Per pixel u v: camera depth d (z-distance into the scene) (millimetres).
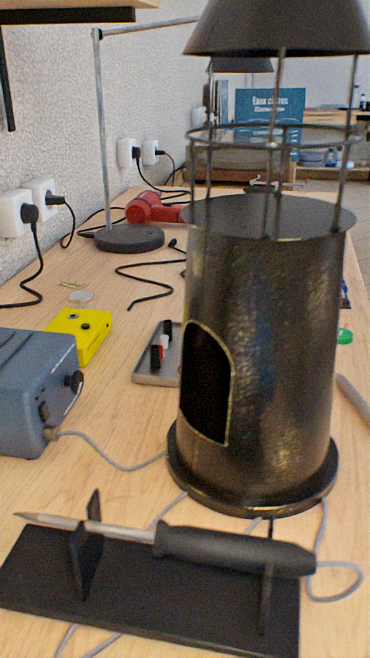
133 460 508
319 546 417
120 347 708
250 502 442
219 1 322
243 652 332
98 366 664
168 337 710
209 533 340
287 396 405
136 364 641
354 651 343
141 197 1211
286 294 369
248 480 437
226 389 564
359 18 316
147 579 378
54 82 1064
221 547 333
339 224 377
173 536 341
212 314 393
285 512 440
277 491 443
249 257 361
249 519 441
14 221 885
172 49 2021
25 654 342
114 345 713
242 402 409
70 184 1186
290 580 376
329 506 454
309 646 346
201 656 340
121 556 395
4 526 437
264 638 339
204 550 334
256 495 443
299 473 443
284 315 376
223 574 381
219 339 397
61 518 362
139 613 355
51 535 413
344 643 347
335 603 373
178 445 488
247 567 330
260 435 418
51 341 549
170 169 2165
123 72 1478
